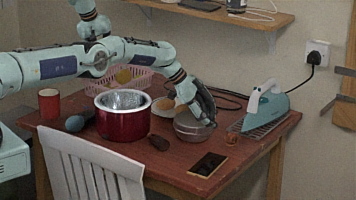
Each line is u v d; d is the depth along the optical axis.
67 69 1.635
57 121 2.322
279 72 2.472
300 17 2.347
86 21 2.092
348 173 2.445
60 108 2.359
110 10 2.860
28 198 3.159
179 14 2.652
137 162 1.951
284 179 2.623
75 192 2.206
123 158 1.956
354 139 2.384
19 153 1.545
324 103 2.406
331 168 2.480
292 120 2.380
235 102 2.510
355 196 2.461
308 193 2.579
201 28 2.612
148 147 2.156
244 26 2.273
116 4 2.828
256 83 2.548
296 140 2.529
